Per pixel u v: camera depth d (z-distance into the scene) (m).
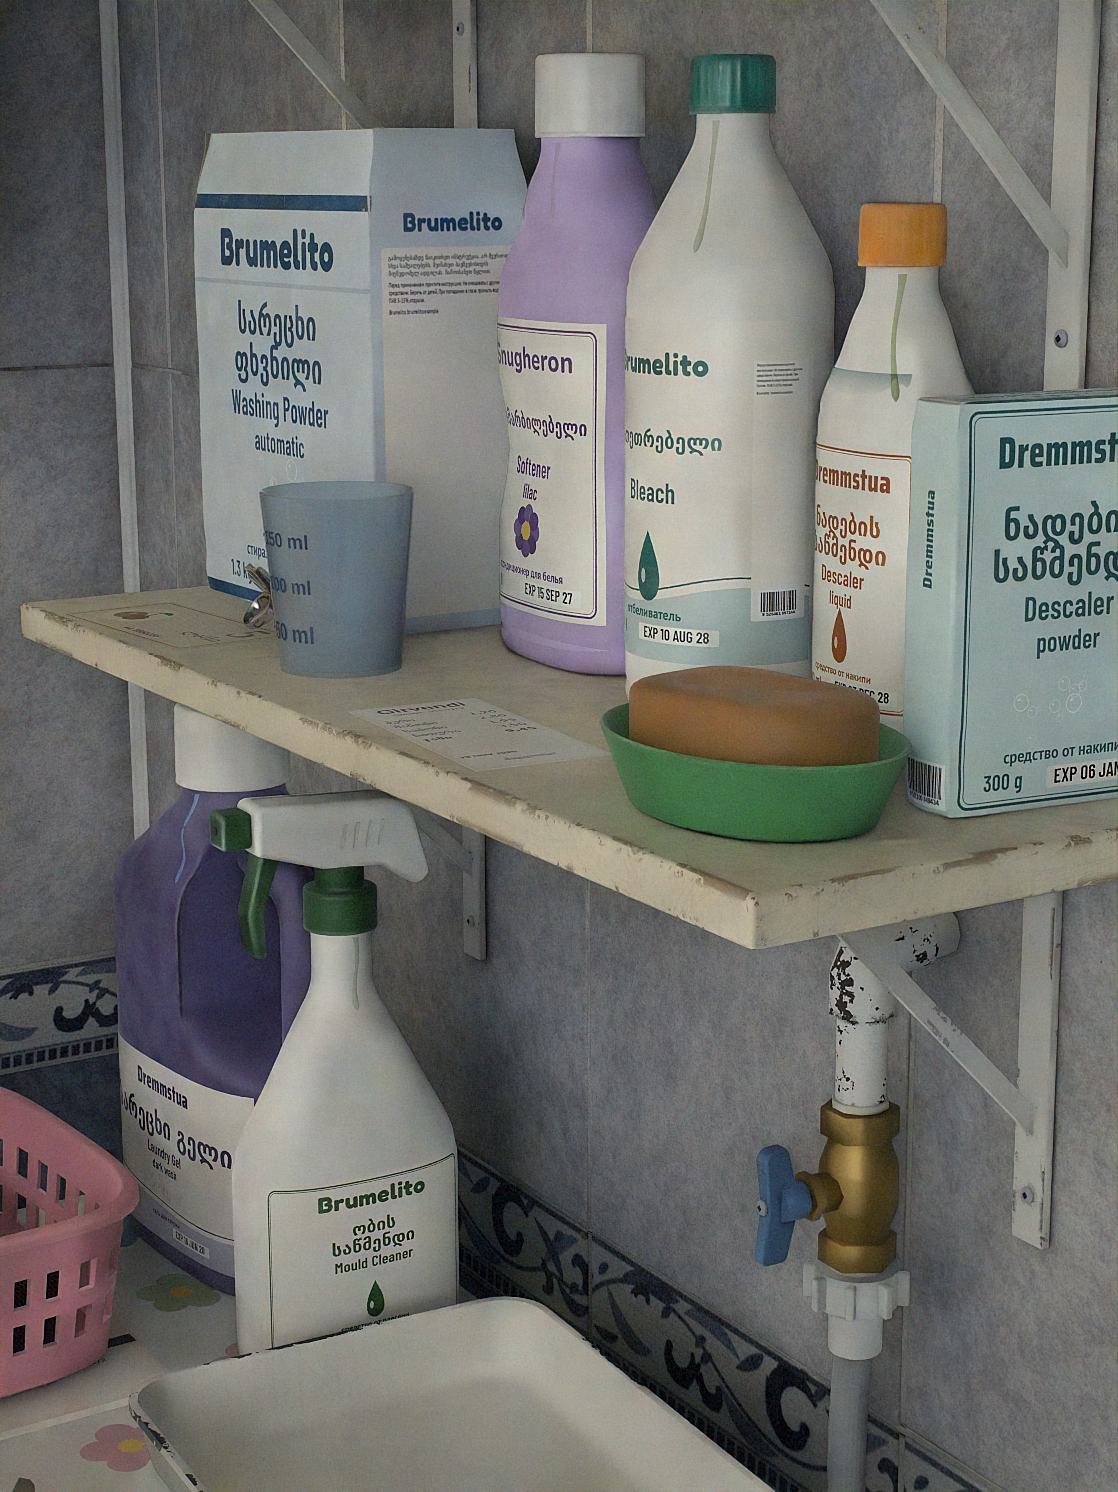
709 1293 1.209
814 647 0.962
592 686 1.083
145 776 1.747
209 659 1.146
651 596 1.005
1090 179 0.904
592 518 1.086
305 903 1.131
